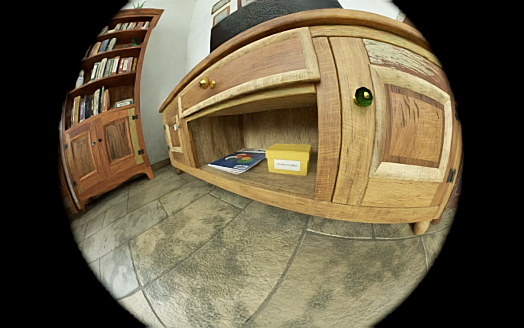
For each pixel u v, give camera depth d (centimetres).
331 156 19.0
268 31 14.7
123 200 38.4
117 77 28.3
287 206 28.0
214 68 23.6
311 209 24.5
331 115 16.9
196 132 49.4
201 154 53.0
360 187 17.0
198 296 10.3
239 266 20.2
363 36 7.1
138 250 15.5
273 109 61.4
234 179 37.6
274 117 63.3
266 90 21.6
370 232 19.9
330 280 12.6
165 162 104.4
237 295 12.5
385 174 12.9
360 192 17.1
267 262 21.1
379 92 10.1
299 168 35.2
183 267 17.1
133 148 56.7
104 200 29.9
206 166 52.0
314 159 47.5
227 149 67.6
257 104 37.6
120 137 45.0
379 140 12.6
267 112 64.5
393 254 8.7
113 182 39.5
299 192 27.6
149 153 87.8
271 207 41.8
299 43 13.1
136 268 9.0
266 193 30.3
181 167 62.7
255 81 19.6
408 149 9.4
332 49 12.1
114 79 26.9
